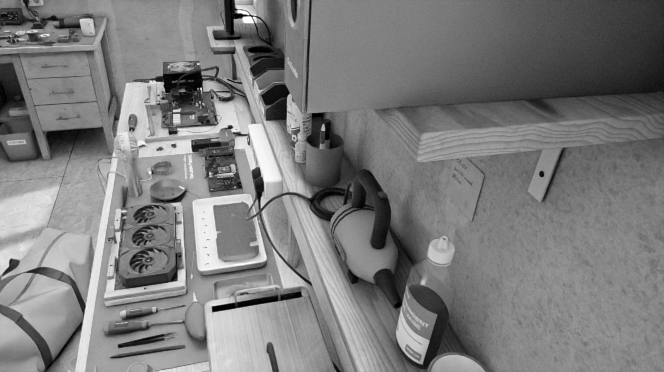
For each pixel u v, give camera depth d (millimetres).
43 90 2886
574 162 452
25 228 2552
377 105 285
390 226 929
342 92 273
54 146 3299
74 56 2829
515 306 567
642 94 344
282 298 785
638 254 393
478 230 629
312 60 256
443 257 562
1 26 3004
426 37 268
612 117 303
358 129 1050
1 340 1613
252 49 1733
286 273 1161
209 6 3494
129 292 1031
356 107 281
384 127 904
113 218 1289
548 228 498
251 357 668
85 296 2038
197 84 1998
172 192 1397
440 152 274
